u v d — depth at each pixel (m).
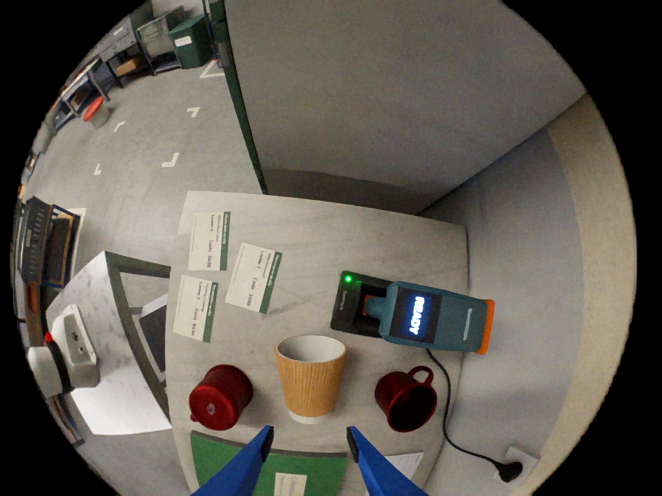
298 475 0.274
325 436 0.310
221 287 0.331
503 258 0.309
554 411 0.122
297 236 0.358
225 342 0.318
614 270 0.078
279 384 0.318
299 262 0.352
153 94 1.270
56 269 0.815
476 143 0.276
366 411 0.326
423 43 0.138
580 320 0.135
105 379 0.280
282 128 0.317
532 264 0.242
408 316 0.194
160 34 0.789
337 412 0.320
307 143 0.355
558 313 0.179
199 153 1.232
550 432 0.106
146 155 1.183
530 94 0.135
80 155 1.086
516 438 0.168
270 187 0.540
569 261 0.169
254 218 0.354
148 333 0.751
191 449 0.270
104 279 0.319
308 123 0.303
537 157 0.215
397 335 0.192
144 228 1.115
